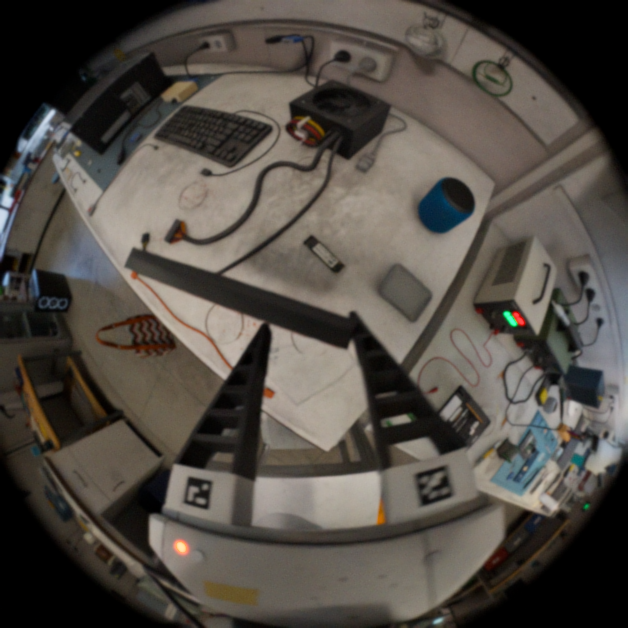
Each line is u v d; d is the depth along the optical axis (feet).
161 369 4.072
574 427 1.432
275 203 1.171
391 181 1.166
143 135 1.189
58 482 1.111
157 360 4.080
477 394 1.471
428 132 1.168
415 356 1.563
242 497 0.218
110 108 0.812
